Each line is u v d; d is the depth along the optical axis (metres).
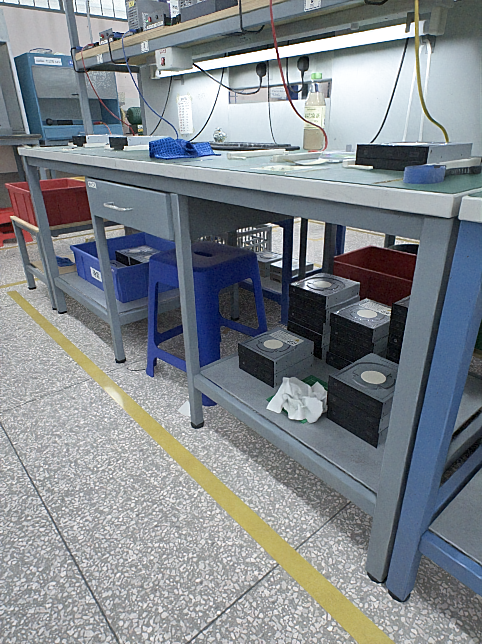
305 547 0.956
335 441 0.976
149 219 1.138
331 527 1.002
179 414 1.399
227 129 1.683
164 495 1.096
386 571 0.867
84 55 1.761
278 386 1.182
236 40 1.352
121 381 1.584
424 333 0.623
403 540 0.782
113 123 3.915
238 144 1.340
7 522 1.029
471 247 0.537
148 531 1.000
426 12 0.964
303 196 0.709
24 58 3.270
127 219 1.238
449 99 1.048
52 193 2.020
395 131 1.174
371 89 1.190
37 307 2.240
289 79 1.448
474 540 0.742
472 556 0.715
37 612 0.838
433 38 1.031
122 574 0.906
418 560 0.806
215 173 0.863
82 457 1.226
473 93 1.005
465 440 0.980
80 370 1.660
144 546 0.965
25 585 0.887
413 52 1.078
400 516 0.770
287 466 1.181
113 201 1.273
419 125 1.120
